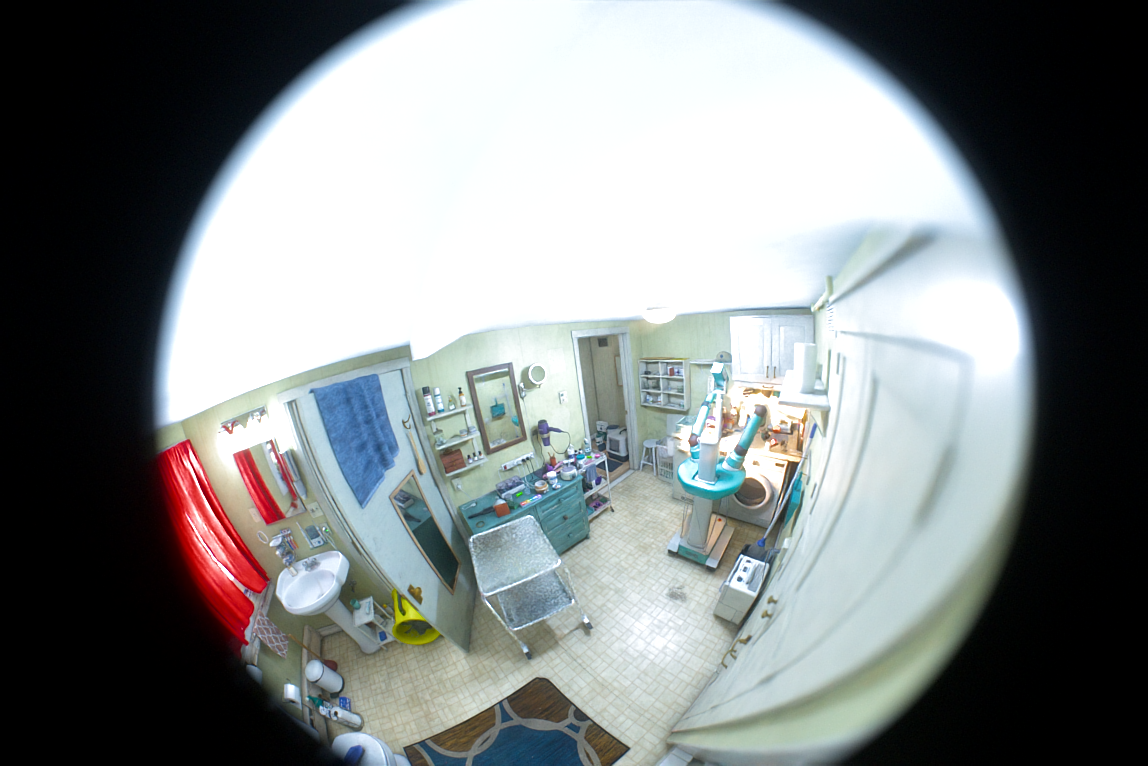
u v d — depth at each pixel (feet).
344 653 1.940
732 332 6.808
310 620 1.920
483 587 3.060
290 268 0.411
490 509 5.484
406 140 0.253
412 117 0.197
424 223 0.656
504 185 0.347
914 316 0.328
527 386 7.037
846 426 1.315
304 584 2.006
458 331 1.529
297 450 2.721
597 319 7.714
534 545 4.082
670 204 0.281
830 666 0.243
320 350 1.917
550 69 0.168
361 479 2.654
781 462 5.703
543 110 0.219
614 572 6.053
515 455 6.963
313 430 1.884
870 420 0.807
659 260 1.719
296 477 2.562
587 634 4.159
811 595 0.862
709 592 4.771
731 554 5.798
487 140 0.356
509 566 3.558
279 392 2.394
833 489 1.260
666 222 0.345
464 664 3.046
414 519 3.873
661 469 10.312
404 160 0.313
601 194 0.251
